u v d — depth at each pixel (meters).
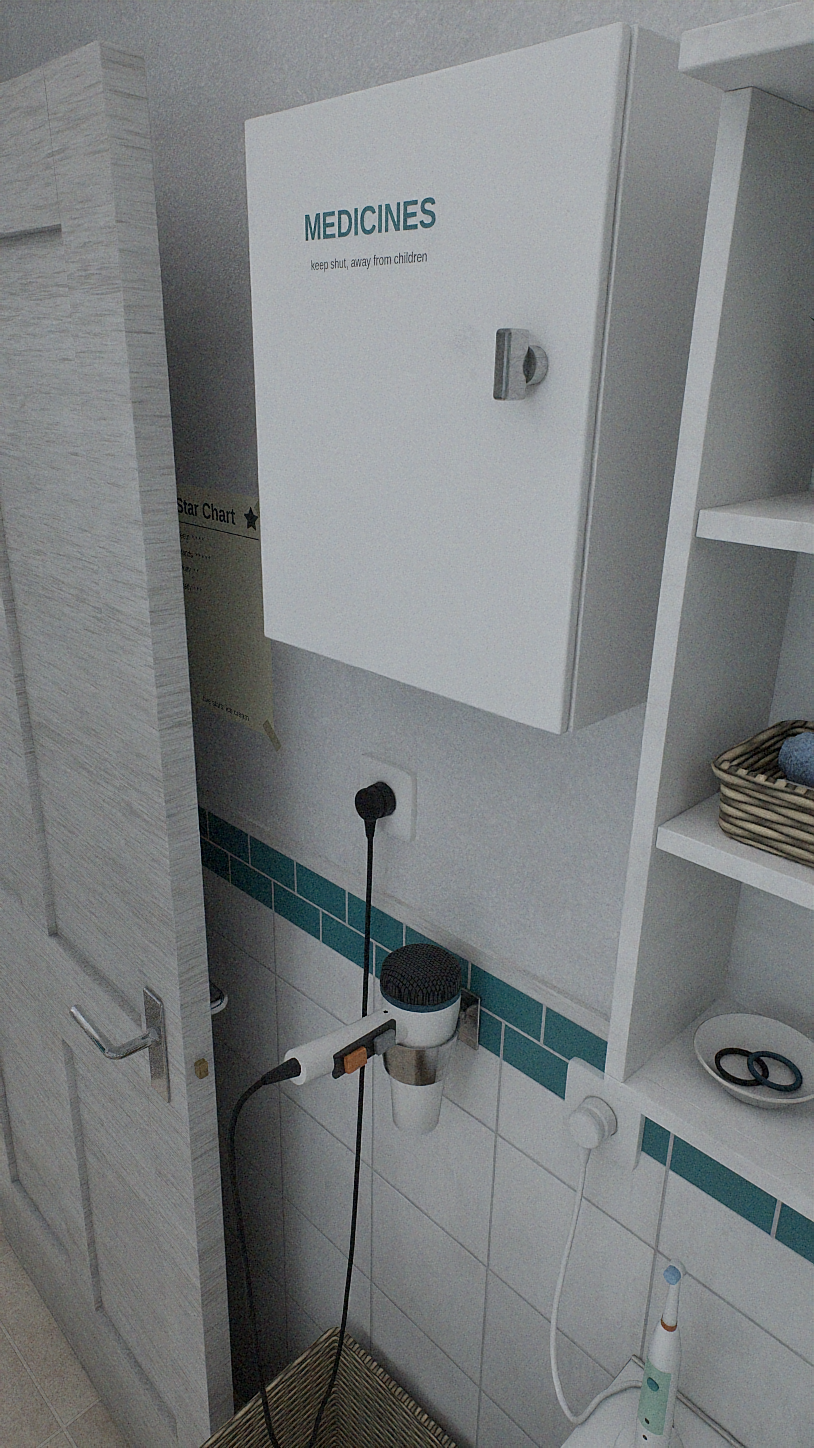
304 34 0.882
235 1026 1.443
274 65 0.918
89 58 0.780
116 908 1.212
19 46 1.225
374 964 1.144
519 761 0.906
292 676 1.136
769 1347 0.853
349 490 0.767
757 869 0.580
